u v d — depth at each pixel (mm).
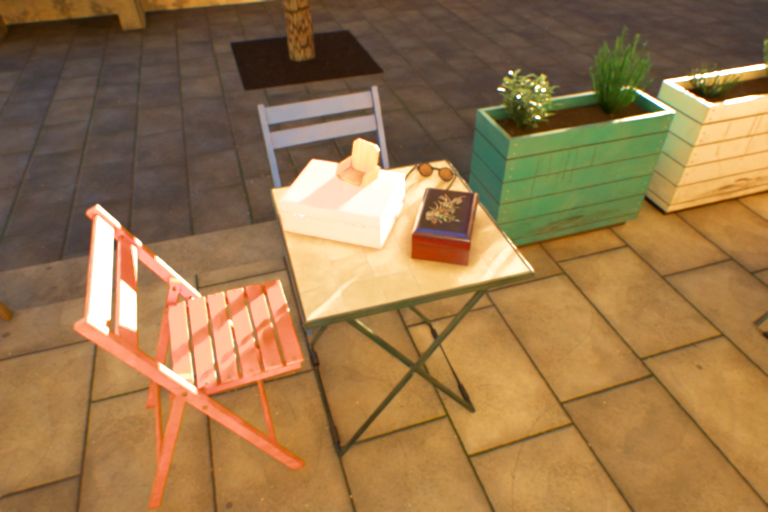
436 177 1728
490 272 1377
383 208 1422
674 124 2552
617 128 2256
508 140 2125
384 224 1437
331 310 1276
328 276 1368
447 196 1480
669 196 2674
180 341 1534
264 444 1580
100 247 1339
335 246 1461
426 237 1364
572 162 2295
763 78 2707
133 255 1478
